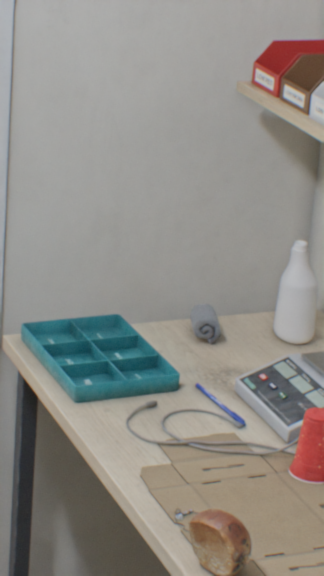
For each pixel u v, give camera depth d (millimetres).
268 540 2405
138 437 2707
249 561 2343
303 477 2589
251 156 3233
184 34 3076
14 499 3196
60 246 3147
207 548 2283
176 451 2661
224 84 3148
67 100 3036
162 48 3069
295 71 2933
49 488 3350
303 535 2426
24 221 3097
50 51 2986
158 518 2451
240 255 3311
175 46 3078
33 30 2958
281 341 3146
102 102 3065
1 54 2938
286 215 3317
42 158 3061
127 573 3510
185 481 2569
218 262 3298
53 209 3111
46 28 2966
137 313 3271
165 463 2624
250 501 2515
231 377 2967
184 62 3098
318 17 3171
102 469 2601
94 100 3057
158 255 3238
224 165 3217
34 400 3108
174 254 3251
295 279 3099
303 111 2862
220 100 3158
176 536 2403
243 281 3338
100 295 3222
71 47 2999
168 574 3554
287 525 2451
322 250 3309
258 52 3150
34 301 3171
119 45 3033
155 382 2864
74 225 3141
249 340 3140
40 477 3332
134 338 3049
